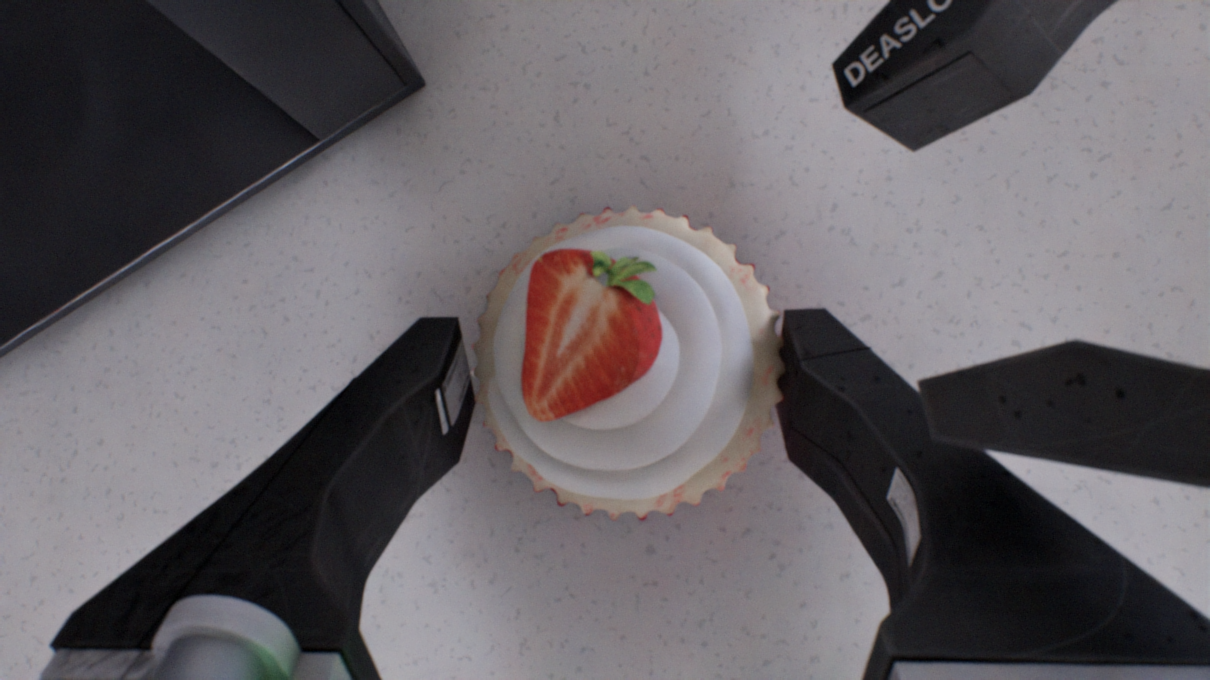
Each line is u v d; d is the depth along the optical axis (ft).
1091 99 0.604
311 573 0.342
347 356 0.672
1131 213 0.584
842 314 0.608
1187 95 0.592
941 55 0.339
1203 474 0.248
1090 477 0.559
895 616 0.305
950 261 0.601
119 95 0.716
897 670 0.289
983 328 0.588
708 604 0.588
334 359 0.674
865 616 0.568
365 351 0.670
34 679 0.670
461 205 0.678
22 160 0.722
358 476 0.412
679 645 0.586
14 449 0.712
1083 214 0.590
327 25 0.553
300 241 0.699
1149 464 0.260
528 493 0.625
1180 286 0.570
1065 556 0.323
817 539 0.583
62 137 0.719
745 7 0.665
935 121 0.393
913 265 0.605
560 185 0.666
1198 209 0.577
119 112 0.713
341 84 0.618
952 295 0.596
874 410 0.408
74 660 0.315
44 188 0.713
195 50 0.710
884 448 0.386
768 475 0.596
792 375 0.467
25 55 0.743
